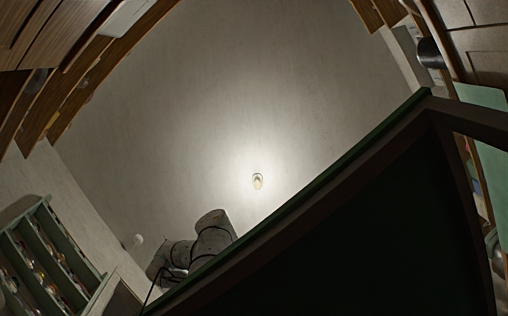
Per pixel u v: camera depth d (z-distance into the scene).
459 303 0.658
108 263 2.095
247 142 2.187
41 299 1.292
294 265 0.605
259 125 2.160
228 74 2.071
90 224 2.147
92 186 2.251
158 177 2.240
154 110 2.120
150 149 2.188
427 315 0.659
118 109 2.110
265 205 2.303
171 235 2.356
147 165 2.216
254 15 1.974
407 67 1.930
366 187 0.568
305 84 2.094
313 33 2.007
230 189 2.269
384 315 0.649
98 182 2.243
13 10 0.329
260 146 2.195
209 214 1.022
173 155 2.201
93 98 2.082
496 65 0.495
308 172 2.246
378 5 1.413
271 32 2.004
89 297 1.638
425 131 0.507
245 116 2.143
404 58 1.890
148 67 2.044
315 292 0.624
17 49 0.414
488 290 0.612
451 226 0.596
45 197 1.642
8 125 1.005
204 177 2.244
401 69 2.047
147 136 2.164
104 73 1.545
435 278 0.629
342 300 0.631
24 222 1.404
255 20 1.982
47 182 1.900
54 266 1.472
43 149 2.017
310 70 2.071
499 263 1.031
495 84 0.534
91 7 0.542
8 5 0.308
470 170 1.468
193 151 2.197
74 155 2.186
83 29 0.591
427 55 0.806
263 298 0.625
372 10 1.676
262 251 0.556
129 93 2.084
